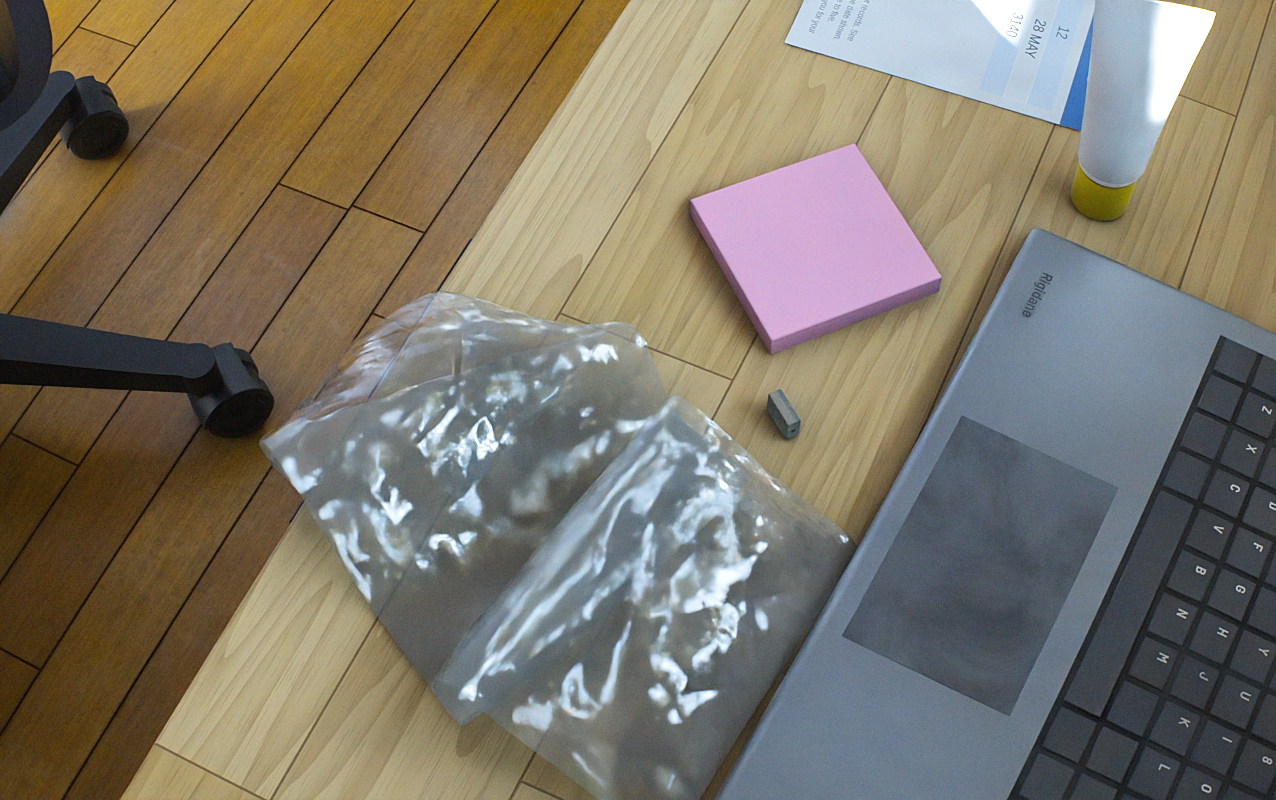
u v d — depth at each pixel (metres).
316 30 1.773
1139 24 0.673
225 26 1.779
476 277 0.744
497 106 1.715
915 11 0.823
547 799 0.624
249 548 1.466
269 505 1.487
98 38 1.776
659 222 0.758
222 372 1.481
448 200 1.655
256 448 1.516
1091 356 0.704
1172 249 0.750
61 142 1.702
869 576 0.654
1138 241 0.752
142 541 1.469
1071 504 0.669
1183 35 0.672
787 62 0.806
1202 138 0.783
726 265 0.736
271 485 1.497
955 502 0.670
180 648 1.417
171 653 1.415
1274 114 0.791
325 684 0.648
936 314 0.732
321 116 1.712
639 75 0.802
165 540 1.470
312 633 0.659
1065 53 0.809
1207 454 0.679
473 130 1.700
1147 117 0.703
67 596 1.442
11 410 1.538
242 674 0.650
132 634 1.424
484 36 1.765
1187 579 0.650
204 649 1.417
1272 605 0.644
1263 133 0.785
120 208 1.656
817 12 0.821
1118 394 0.695
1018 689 0.629
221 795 0.625
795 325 0.718
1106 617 0.643
